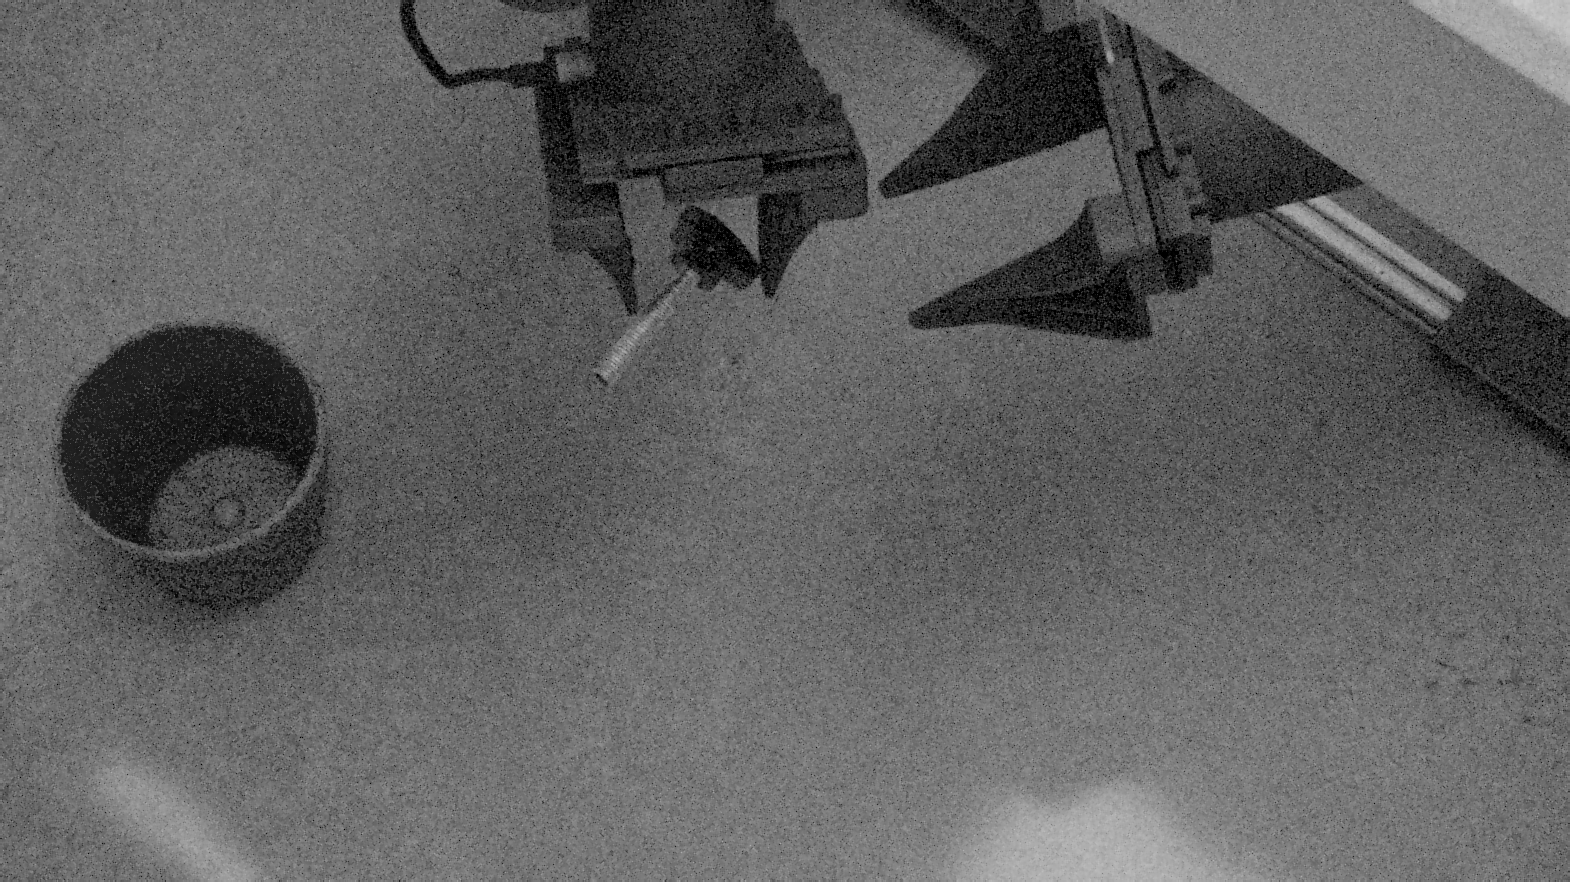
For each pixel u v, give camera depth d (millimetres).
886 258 1077
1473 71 98
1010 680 996
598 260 750
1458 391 1056
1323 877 964
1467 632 1009
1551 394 1027
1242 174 712
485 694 988
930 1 1106
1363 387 1056
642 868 959
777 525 1022
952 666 998
